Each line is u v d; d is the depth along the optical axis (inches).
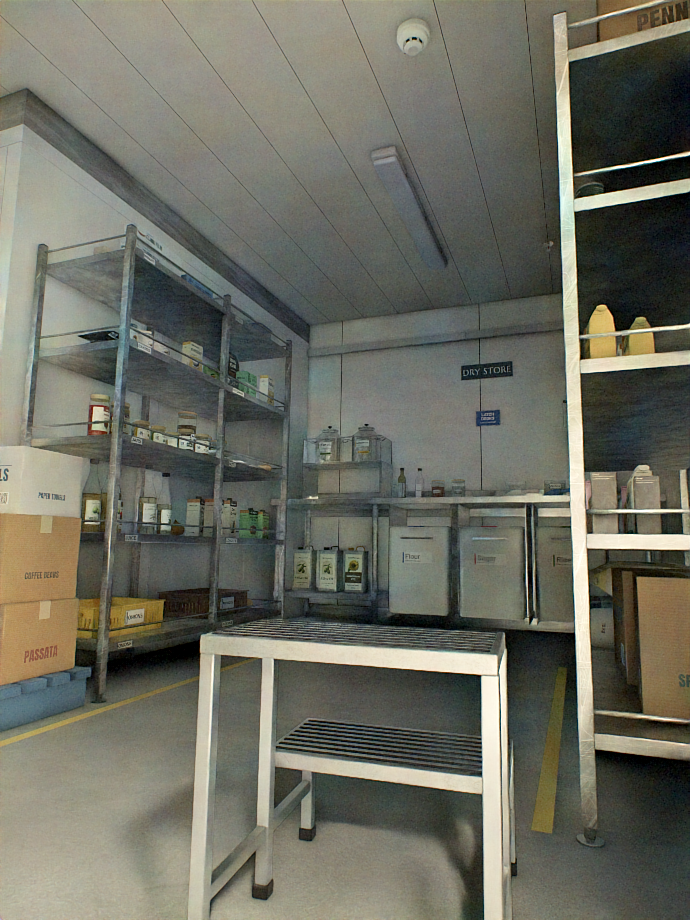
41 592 77.44
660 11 55.90
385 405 191.07
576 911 37.10
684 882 40.56
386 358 193.13
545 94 99.32
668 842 46.11
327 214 136.33
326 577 172.22
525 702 87.65
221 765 60.61
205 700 32.08
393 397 190.46
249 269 164.19
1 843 44.24
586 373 51.43
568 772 60.30
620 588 68.44
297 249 152.66
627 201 52.01
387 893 38.68
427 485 182.62
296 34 88.49
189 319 120.93
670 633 51.01
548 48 90.20
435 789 55.49
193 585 137.77
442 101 101.26
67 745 65.80
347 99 101.17
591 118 62.82
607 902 38.10
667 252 60.54
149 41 90.16
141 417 122.57
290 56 92.48
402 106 102.57
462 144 111.95
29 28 88.23
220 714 78.80
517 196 128.14
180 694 88.92
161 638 96.46
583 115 62.41
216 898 37.82
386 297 181.44
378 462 175.82
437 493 174.72
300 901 37.65
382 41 89.46
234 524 122.46
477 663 28.12
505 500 149.79
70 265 98.56
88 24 87.38
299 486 192.52
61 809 50.03
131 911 36.34
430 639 32.20
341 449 180.96
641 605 52.18
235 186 126.27
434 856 43.43
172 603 117.98
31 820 47.97
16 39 90.20
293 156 116.22
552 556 145.17
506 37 88.39
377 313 193.57
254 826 47.59
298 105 102.74
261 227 142.38
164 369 104.15
